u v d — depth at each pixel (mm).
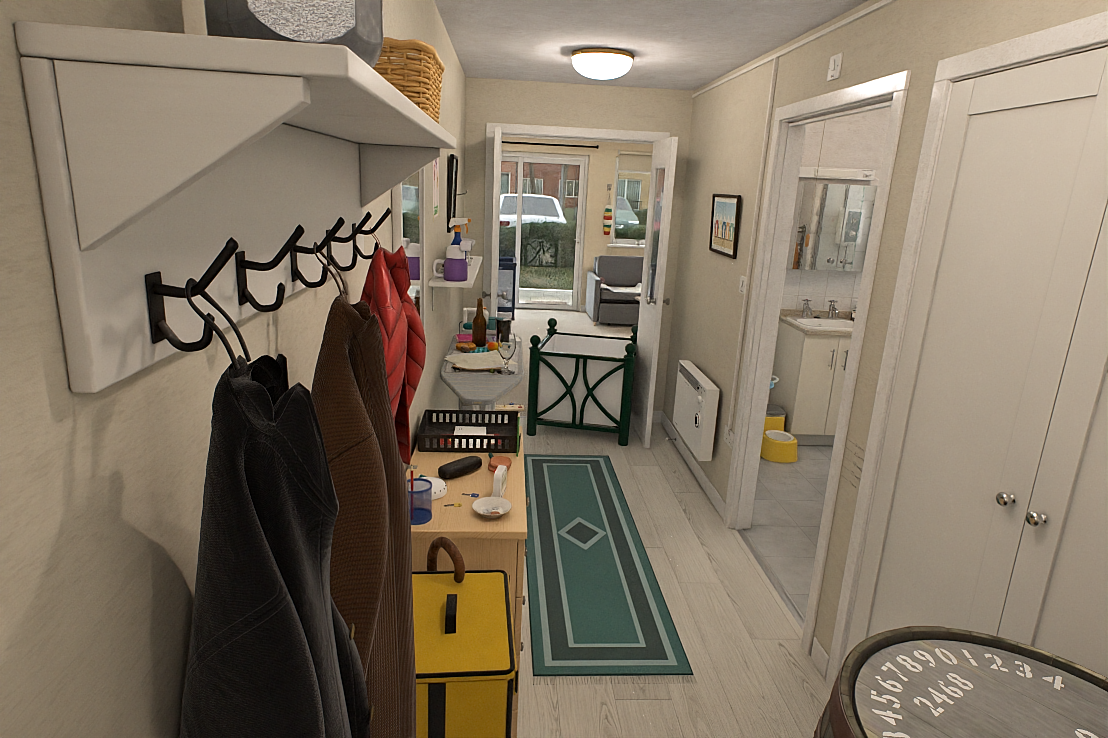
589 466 4152
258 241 776
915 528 1945
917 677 1182
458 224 2985
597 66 3261
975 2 1761
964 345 1762
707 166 4064
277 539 588
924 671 1199
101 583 526
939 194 1871
